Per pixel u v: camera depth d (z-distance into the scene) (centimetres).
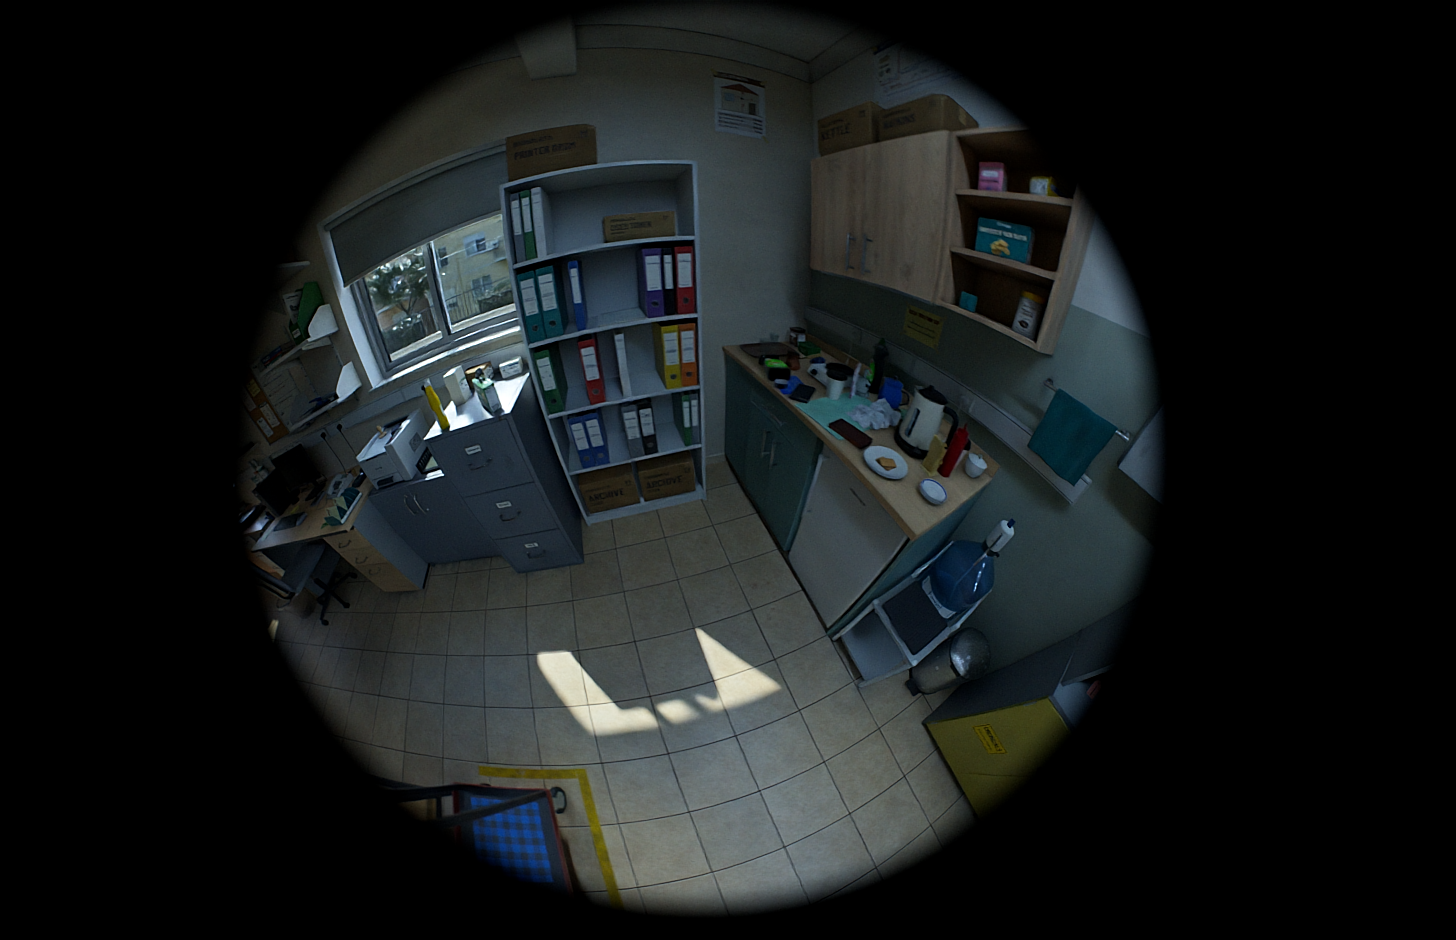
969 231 48.1
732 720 90.3
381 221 56.8
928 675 78.6
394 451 91.6
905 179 49.6
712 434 209.1
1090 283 23.5
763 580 148.7
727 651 118.3
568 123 65.7
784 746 77.6
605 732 83.5
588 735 81.1
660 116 75.1
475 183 71.4
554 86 49.3
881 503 74.5
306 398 72.5
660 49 46.8
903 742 65.5
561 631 122.9
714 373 180.7
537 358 111.9
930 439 81.3
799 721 86.3
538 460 121.0
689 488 188.4
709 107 75.4
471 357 122.9
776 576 150.1
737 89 68.8
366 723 45.1
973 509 86.3
